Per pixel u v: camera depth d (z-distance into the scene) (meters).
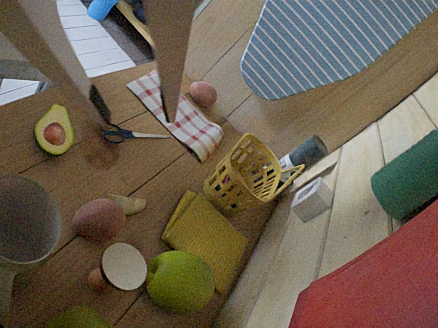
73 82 0.120
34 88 1.622
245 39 0.841
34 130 0.450
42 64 0.104
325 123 0.840
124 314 0.414
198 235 0.586
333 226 0.497
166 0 0.080
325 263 0.420
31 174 0.439
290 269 0.483
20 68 0.547
